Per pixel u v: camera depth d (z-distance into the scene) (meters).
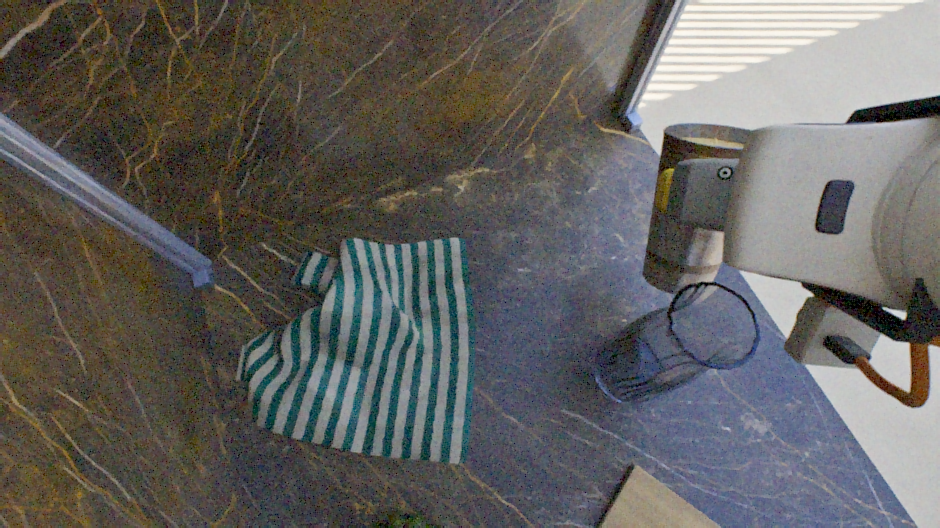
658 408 0.507
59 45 0.306
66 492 0.286
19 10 0.281
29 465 0.270
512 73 0.503
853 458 0.483
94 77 0.333
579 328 0.543
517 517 0.470
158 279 0.486
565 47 0.500
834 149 0.179
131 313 0.419
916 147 0.171
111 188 0.426
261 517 0.476
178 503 0.383
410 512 0.474
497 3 0.414
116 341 0.385
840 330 0.238
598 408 0.509
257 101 0.405
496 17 0.428
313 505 0.479
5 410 0.268
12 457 0.262
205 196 0.483
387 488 0.483
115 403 0.356
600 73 0.565
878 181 0.176
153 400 0.402
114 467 0.331
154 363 0.424
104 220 0.431
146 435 0.377
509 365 0.529
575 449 0.493
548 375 0.523
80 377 0.332
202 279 0.559
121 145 0.391
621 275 0.567
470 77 0.483
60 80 0.325
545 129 0.627
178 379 0.452
